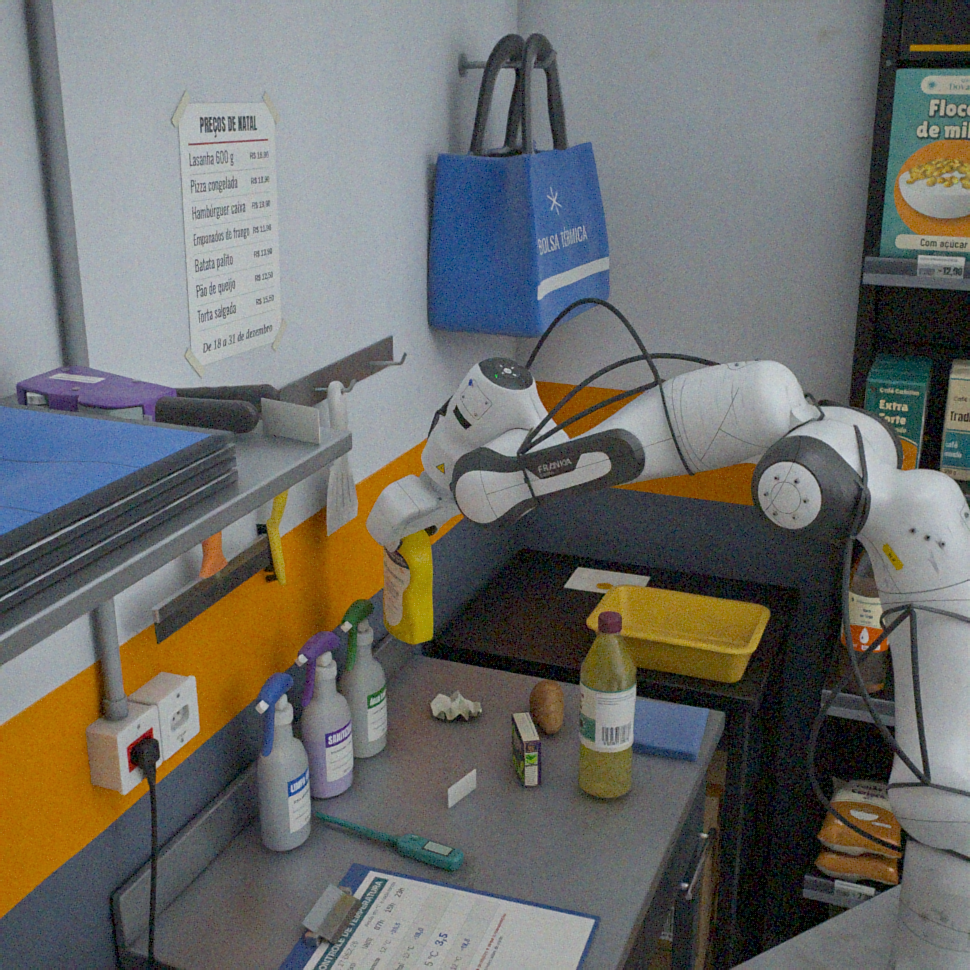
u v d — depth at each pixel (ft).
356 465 6.362
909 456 6.360
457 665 7.062
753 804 8.687
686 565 8.353
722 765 8.112
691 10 7.312
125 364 4.534
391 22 6.164
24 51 3.890
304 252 5.634
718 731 6.399
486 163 6.753
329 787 5.791
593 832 5.554
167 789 5.098
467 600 8.061
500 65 6.827
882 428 4.401
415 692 6.770
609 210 7.847
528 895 5.144
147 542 2.794
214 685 5.343
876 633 6.572
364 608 5.974
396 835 5.456
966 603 4.051
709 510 8.177
